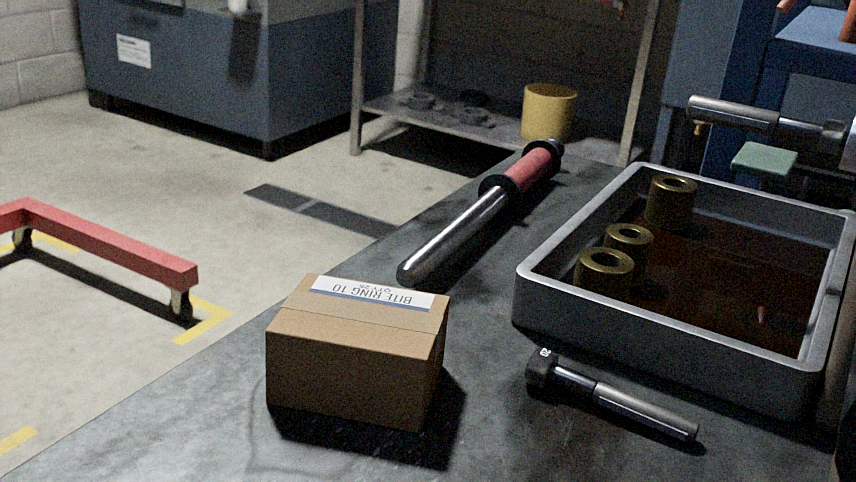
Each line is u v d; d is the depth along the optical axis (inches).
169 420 21.27
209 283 94.88
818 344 23.58
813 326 27.05
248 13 116.54
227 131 141.52
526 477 20.44
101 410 73.35
